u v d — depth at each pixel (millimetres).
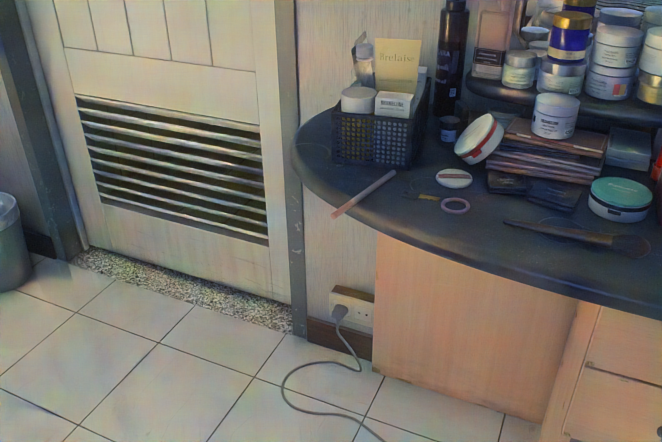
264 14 1258
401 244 1241
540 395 1285
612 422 785
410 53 835
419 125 898
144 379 1462
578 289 638
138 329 1618
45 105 1666
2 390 1430
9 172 1790
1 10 1484
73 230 1884
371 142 845
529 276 660
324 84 1181
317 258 1424
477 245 692
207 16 1330
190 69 1415
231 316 1661
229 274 1727
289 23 1140
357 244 1351
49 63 1608
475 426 1331
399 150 840
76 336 1595
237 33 1316
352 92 841
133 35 1442
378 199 786
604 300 629
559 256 671
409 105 808
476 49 929
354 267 1389
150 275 1820
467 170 855
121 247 1884
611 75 840
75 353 1539
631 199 719
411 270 1264
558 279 646
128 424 1344
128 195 2262
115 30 1458
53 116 1700
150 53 1448
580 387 779
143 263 1874
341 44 1123
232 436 1316
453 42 949
